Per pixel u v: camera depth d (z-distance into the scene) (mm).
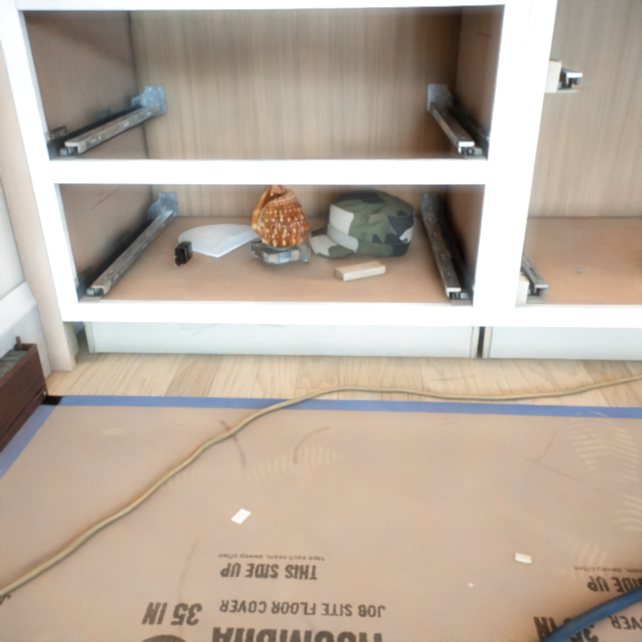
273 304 1235
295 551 872
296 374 1294
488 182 1105
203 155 1707
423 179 1109
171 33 1581
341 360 1343
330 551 871
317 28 1558
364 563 852
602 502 952
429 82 1598
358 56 1580
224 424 1140
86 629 769
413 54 1572
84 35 1322
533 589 812
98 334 1366
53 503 965
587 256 1450
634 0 1500
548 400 1198
